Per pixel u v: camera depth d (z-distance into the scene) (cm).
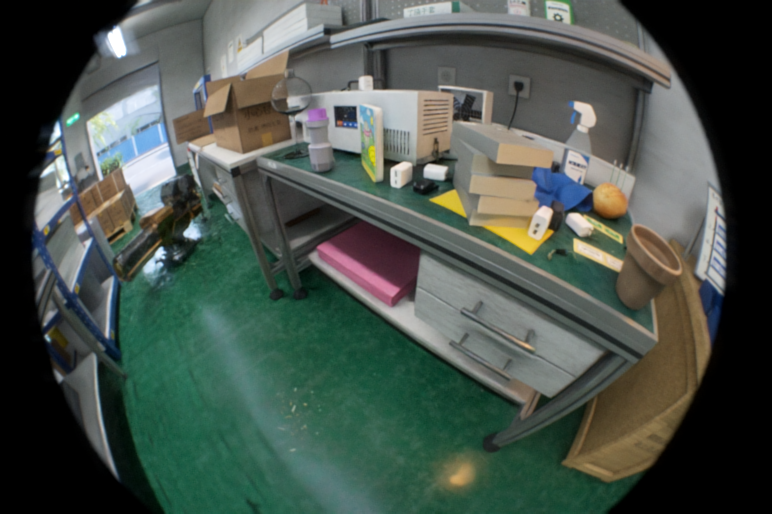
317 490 53.6
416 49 85.5
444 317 51.3
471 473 56.8
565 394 35.7
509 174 34.7
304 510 46.3
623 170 52.8
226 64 224.8
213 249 162.6
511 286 34.3
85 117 137.7
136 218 228.4
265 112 86.3
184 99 309.3
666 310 39.3
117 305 109.5
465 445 66.2
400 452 66.6
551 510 33.6
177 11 149.4
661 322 40.2
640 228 22.1
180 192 152.1
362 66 103.8
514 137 34.3
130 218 219.0
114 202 170.3
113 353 73.6
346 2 83.4
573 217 37.9
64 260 49.8
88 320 58.5
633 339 20.2
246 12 143.9
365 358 98.8
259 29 146.2
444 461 62.3
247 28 156.8
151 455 43.9
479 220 38.8
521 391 61.7
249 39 156.0
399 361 97.3
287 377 90.3
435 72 87.1
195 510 32.0
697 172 24.2
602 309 23.7
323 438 70.6
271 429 71.2
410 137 53.5
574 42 28.8
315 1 92.6
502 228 38.6
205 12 208.8
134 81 197.2
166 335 99.0
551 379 36.1
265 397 81.9
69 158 141.2
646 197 48.5
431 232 41.3
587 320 26.1
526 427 45.4
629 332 20.7
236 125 80.9
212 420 69.0
